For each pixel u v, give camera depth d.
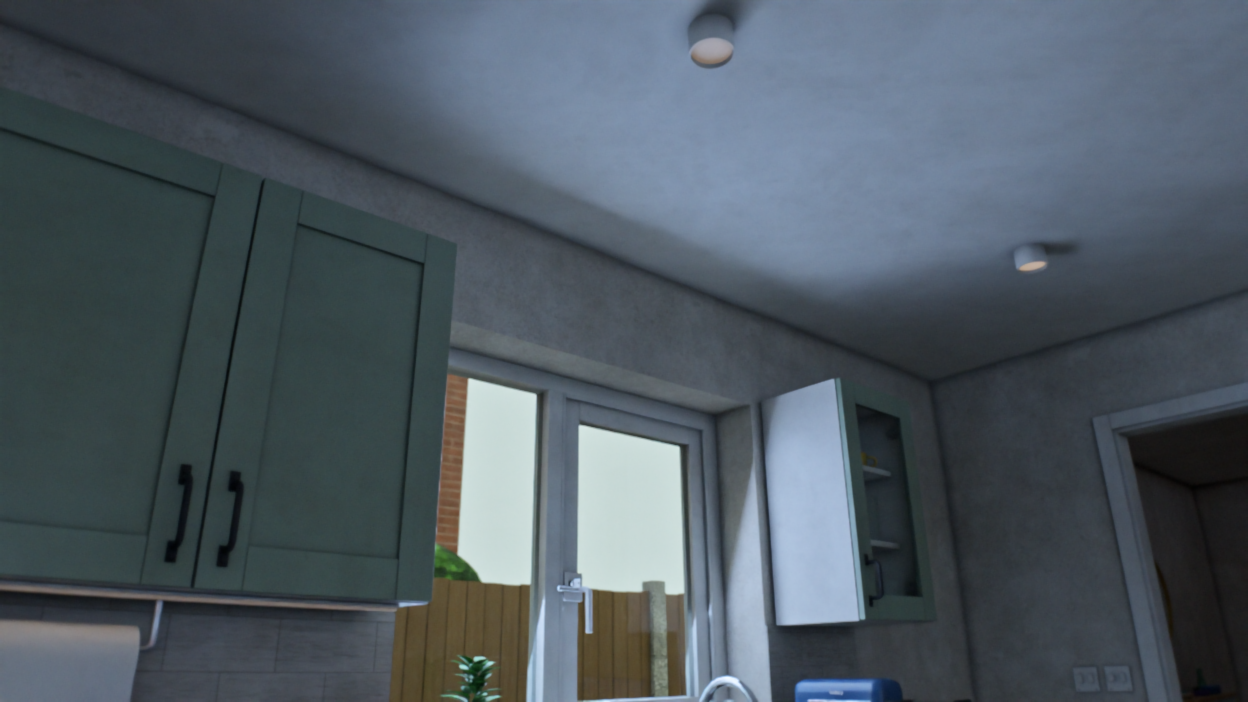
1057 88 1.718
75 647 1.108
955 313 2.856
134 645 1.159
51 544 1.067
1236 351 2.677
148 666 1.362
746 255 2.436
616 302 2.395
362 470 1.403
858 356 3.215
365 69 1.651
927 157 1.963
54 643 1.094
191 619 1.429
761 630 2.424
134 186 1.279
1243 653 5.435
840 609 2.286
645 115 1.807
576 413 2.400
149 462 1.184
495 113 1.794
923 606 2.432
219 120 1.739
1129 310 2.841
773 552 2.517
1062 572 2.953
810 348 3.004
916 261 2.480
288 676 1.509
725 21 1.522
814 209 2.190
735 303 2.760
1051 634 2.929
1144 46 1.592
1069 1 1.483
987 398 3.341
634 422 2.545
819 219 2.240
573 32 1.563
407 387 1.507
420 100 1.747
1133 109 1.782
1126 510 2.821
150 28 1.522
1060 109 1.786
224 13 1.494
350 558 1.337
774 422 2.637
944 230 2.300
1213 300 2.764
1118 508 2.843
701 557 2.570
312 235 1.466
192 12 1.488
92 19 1.493
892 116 1.813
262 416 1.308
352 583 1.328
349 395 1.427
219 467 1.242
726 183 2.068
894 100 1.761
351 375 1.440
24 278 1.139
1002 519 3.175
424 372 1.532
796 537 2.463
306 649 1.545
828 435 2.460
